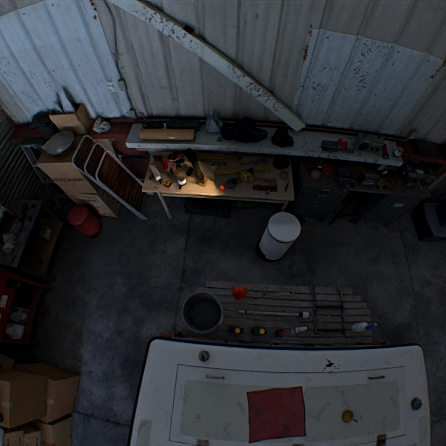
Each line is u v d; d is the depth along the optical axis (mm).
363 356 1302
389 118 2037
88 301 2700
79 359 2381
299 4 1308
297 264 2888
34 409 1566
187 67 1834
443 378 2112
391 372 1238
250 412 1174
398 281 2731
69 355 2396
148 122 2335
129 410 2147
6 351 2053
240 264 2904
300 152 2197
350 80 1764
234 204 3302
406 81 1678
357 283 2749
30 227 2340
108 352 2432
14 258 2164
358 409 1142
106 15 1433
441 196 3060
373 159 2151
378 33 1371
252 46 1632
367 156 2150
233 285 2033
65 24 1459
